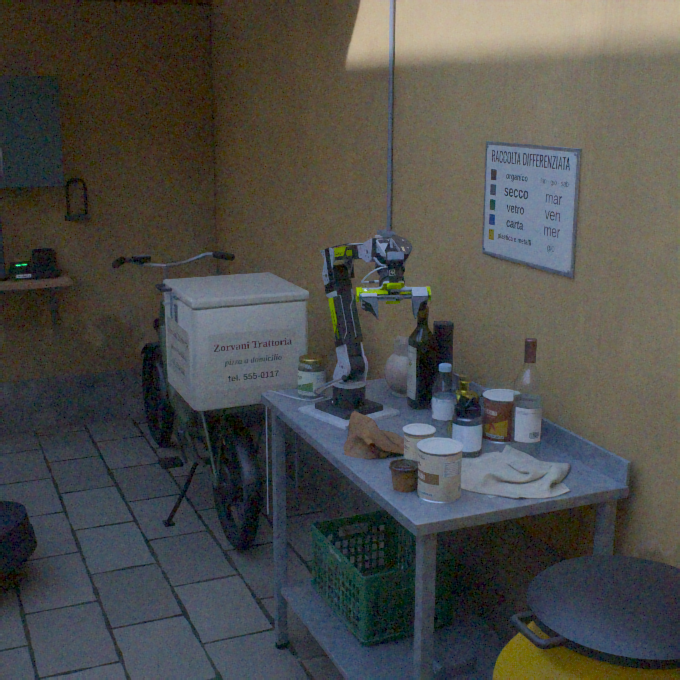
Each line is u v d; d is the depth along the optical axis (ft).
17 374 17.174
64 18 16.196
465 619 9.761
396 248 8.120
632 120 7.359
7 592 11.775
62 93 16.440
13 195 16.499
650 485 7.547
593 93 7.749
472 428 8.115
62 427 17.596
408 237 10.920
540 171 8.465
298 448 14.754
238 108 16.132
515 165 8.809
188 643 10.686
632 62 7.302
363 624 9.216
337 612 9.756
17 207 16.565
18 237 16.678
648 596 5.750
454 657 9.102
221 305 11.140
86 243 17.132
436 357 9.535
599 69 7.656
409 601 9.345
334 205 12.780
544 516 8.930
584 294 8.089
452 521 7.051
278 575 10.348
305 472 14.564
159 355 16.054
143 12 16.649
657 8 7.010
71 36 16.298
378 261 8.367
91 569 12.346
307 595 10.224
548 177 8.366
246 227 16.317
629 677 5.338
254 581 12.046
